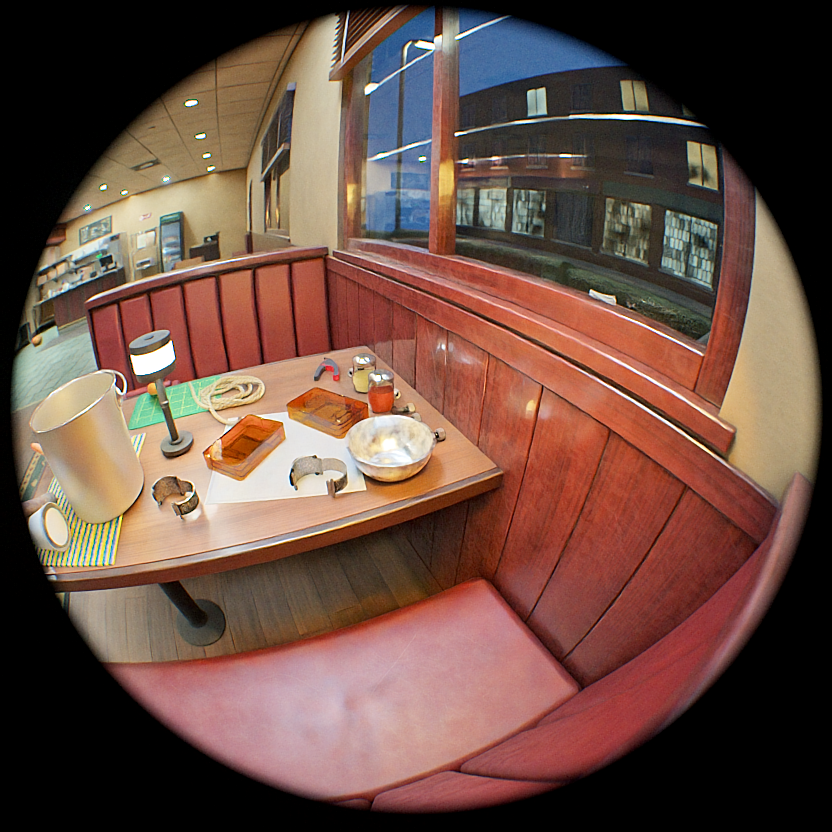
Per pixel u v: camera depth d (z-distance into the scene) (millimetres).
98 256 4873
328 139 1240
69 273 5802
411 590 1260
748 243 224
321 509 605
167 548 481
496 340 628
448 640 666
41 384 2727
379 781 364
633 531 434
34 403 2304
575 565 553
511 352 600
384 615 727
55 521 384
